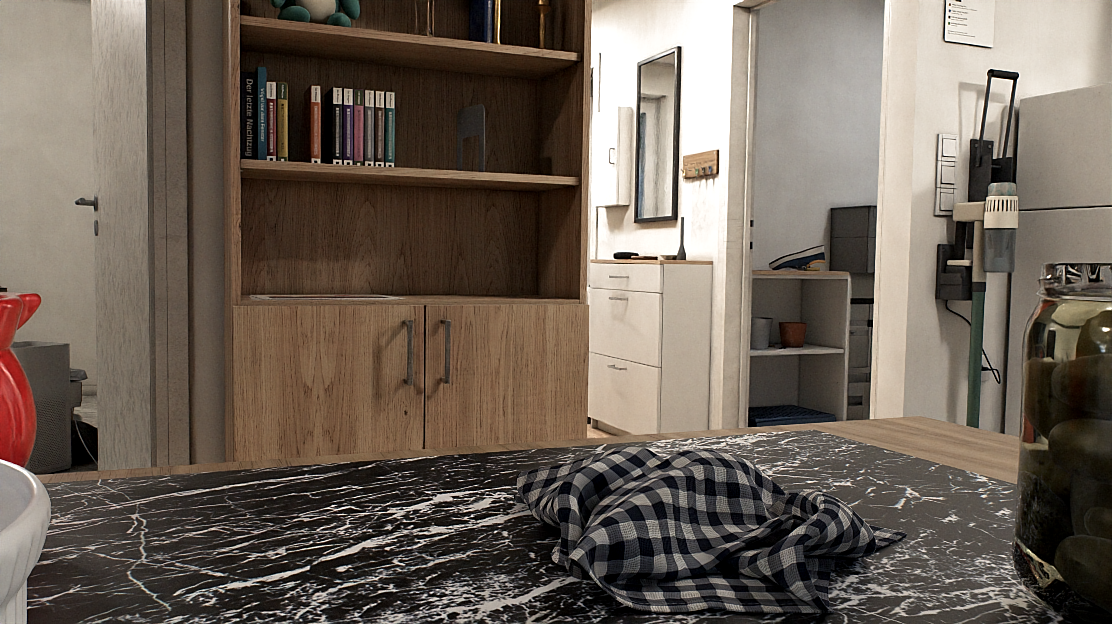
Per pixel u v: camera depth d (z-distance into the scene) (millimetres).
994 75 2926
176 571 400
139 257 2326
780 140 4783
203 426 2150
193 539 445
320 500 520
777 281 4800
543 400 2124
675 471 428
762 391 4806
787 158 4807
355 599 371
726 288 4152
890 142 3017
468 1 2291
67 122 5621
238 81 1844
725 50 4129
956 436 752
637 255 4817
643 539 384
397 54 2103
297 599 370
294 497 526
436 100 2276
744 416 4218
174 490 538
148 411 2268
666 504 404
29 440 447
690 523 418
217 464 610
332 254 2201
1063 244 2898
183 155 2086
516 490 550
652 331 4226
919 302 2974
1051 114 2933
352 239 2217
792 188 4831
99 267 2914
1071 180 2870
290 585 385
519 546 442
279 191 2145
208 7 2098
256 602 366
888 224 3029
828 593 386
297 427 1912
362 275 2232
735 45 4091
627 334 4457
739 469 456
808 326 4814
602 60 5323
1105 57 3235
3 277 5541
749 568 391
